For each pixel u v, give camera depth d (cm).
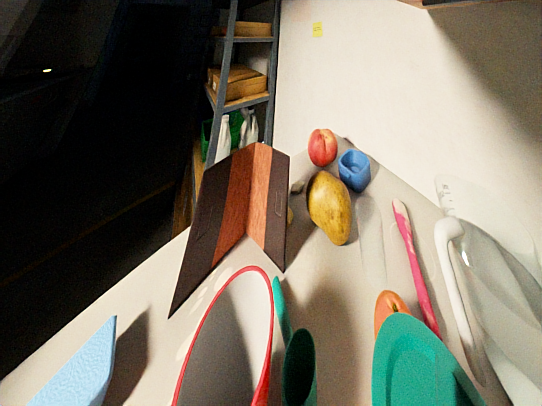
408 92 45.9
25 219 141.4
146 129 229.6
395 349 18.3
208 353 20.2
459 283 29.7
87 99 317.2
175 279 29.7
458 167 37.4
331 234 31.1
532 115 31.5
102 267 108.0
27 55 202.4
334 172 45.8
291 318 25.8
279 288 26.7
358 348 24.3
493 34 35.7
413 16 47.7
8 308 103.6
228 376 20.9
